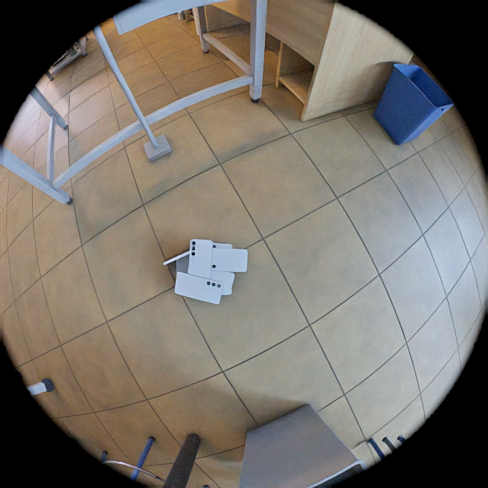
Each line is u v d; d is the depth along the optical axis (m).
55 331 0.712
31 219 0.832
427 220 0.783
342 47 0.500
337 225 0.786
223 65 0.997
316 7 0.378
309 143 0.863
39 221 0.826
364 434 0.591
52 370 0.667
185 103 0.745
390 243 0.766
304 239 0.777
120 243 0.789
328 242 0.773
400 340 0.681
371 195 0.810
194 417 0.645
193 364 0.693
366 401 0.632
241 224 0.793
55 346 0.695
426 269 0.737
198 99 0.757
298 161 0.844
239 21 1.107
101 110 0.961
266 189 0.819
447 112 0.971
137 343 0.709
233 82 0.749
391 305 0.714
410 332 0.684
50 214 0.831
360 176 0.829
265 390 0.668
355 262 0.755
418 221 0.783
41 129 0.987
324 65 0.577
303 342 0.702
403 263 0.747
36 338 0.699
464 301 0.688
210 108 0.916
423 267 0.739
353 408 0.630
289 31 0.564
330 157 0.848
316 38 0.493
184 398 0.663
